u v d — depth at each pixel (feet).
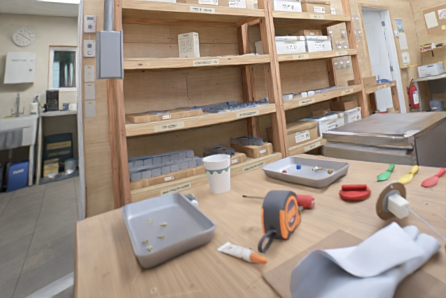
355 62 10.095
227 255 1.347
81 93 5.759
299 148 7.322
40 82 12.536
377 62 15.709
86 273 1.296
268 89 7.542
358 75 9.937
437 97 15.880
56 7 12.511
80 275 1.288
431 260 1.114
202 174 5.646
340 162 2.510
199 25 8.132
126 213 1.827
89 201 5.186
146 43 7.091
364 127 5.385
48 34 13.381
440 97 15.733
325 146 5.493
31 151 10.295
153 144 6.419
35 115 11.754
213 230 1.516
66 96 13.119
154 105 6.746
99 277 1.258
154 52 7.158
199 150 7.093
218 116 6.197
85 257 1.419
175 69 7.308
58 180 10.424
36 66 12.618
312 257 1.050
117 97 4.993
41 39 13.098
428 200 1.612
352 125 5.797
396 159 4.133
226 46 8.591
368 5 14.324
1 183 9.635
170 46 7.483
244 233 1.565
